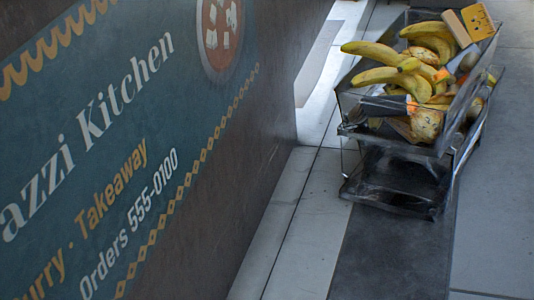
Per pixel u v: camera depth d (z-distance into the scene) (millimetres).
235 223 1405
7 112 674
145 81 955
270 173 1628
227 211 1349
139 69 934
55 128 756
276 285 1414
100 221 871
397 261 1442
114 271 919
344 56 2235
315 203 1624
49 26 728
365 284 1396
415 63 1516
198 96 1148
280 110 1662
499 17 2381
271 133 1604
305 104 2004
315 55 2252
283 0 1597
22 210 712
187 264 1171
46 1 719
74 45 777
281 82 1647
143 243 997
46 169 747
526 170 1661
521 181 1628
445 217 1544
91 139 831
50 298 777
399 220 1549
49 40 730
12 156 688
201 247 1229
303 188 1678
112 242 906
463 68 1551
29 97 706
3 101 667
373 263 1443
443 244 1473
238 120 1363
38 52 713
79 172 812
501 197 1586
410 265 1430
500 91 1974
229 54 1275
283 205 1627
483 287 1363
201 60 1146
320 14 2109
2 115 667
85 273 847
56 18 738
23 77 693
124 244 940
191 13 1087
